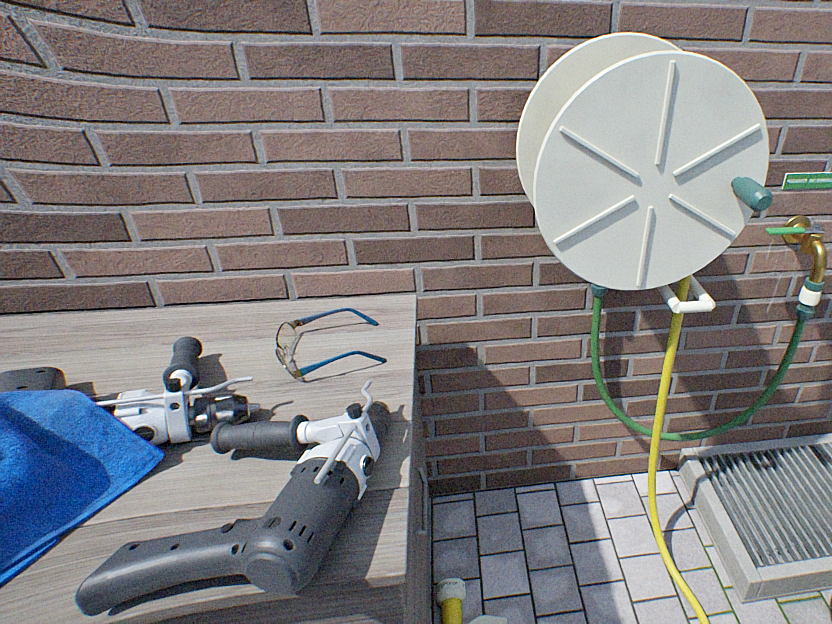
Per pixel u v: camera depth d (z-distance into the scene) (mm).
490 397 1224
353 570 566
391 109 881
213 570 518
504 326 1132
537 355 1186
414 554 812
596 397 1279
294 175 908
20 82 793
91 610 513
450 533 1272
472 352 1153
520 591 1164
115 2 758
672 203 809
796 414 1425
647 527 1305
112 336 878
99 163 850
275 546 494
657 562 1231
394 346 883
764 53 936
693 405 1346
